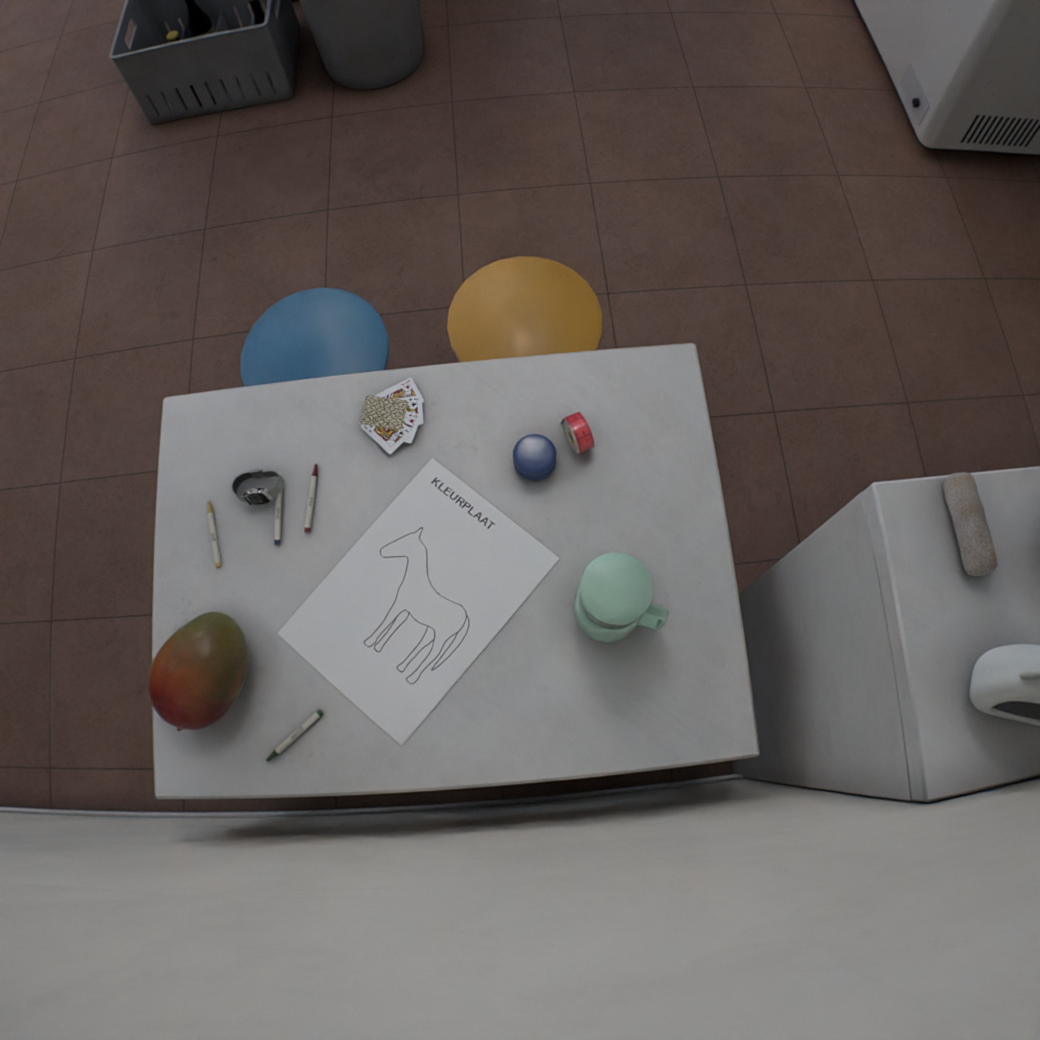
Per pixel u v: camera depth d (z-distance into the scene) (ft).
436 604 3.113
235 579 3.166
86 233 5.626
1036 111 5.011
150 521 4.909
